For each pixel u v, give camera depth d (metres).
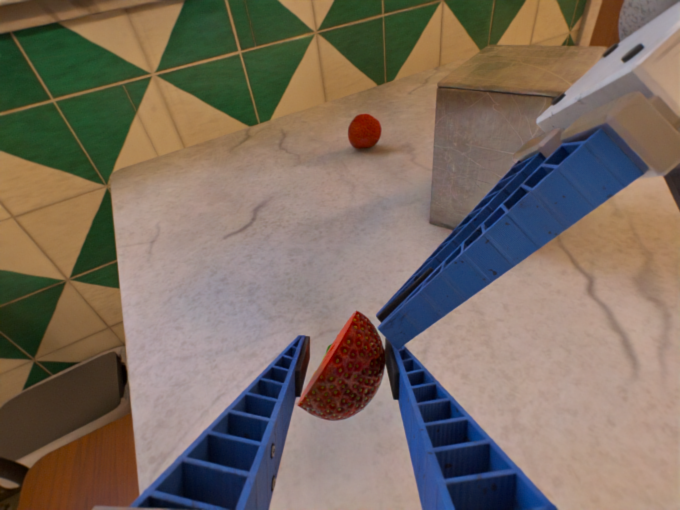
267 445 0.085
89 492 0.483
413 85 0.653
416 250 0.325
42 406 0.724
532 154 0.154
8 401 0.746
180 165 0.528
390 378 0.137
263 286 0.316
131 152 0.636
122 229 0.417
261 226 0.385
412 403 0.103
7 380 0.755
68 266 0.689
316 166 0.470
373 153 0.476
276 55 0.663
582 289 0.269
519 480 0.075
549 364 0.229
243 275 0.330
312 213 0.390
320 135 0.542
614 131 0.107
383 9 0.711
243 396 0.106
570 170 0.114
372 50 0.745
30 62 0.515
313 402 0.135
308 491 0.194
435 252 0.163
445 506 0.067
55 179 0.604
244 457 0.086
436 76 0.674
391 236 0.344
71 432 0.676
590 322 0.247
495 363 0.234
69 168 0.605
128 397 0.716
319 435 0.215
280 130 0.577
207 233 0.388
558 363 0.229
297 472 0.201
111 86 0.573
